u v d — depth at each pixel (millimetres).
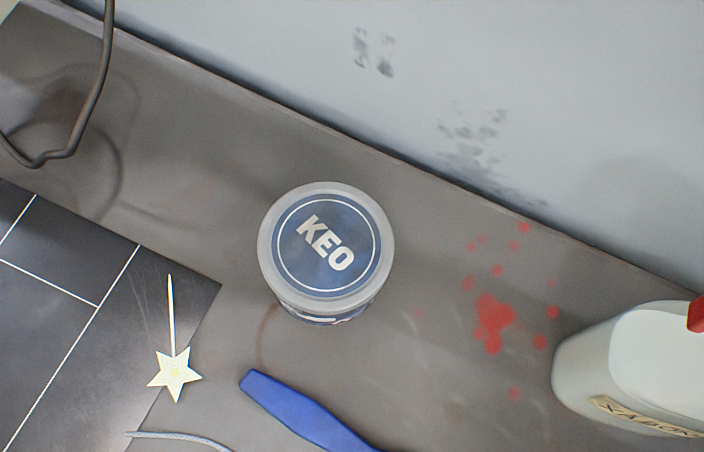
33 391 453
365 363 468
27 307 470
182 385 459
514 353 475
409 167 517
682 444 461
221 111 526
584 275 496
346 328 475
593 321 485
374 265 419
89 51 537
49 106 520
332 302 409
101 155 510
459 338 477
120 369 459
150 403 453
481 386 467
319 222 426
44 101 521
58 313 469
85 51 537
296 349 469
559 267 497
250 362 465
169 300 473
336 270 417
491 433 457
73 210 495
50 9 547
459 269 493
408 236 499
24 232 487
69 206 496
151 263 483
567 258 499
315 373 465
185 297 477
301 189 432
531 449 455
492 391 466
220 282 482
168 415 452
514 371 471
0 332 464
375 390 463
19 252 482
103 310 471
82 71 531
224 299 478
